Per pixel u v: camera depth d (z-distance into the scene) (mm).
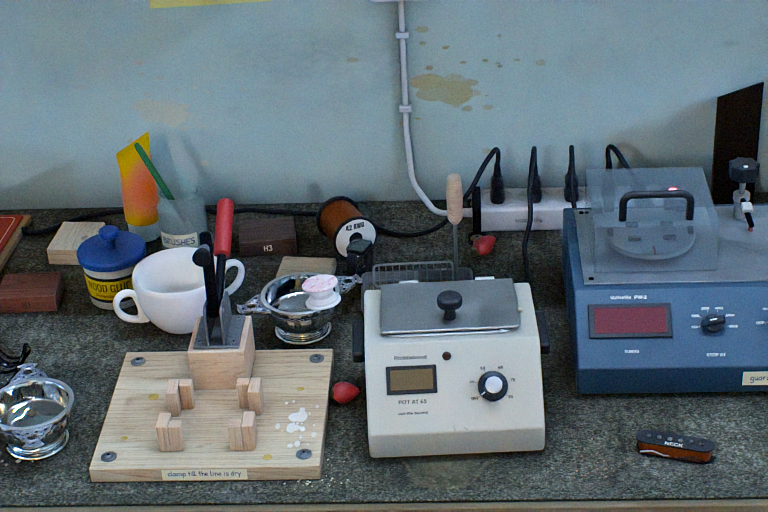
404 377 1487
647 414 1547
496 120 1901
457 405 1484
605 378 1558
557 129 1904
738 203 1681
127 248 1753
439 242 1865
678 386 1560
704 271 1602
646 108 1885
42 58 1881
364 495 1459
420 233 1864
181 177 1962
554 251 1834
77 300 1790
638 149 1915
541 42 1844
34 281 1789
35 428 1496
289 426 1529
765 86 1863
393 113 1902
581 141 1912
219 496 1469
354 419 1564
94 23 1854
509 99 1885
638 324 1565
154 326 1733
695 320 1565
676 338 1559
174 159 1948
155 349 1693
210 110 1910
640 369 1551
